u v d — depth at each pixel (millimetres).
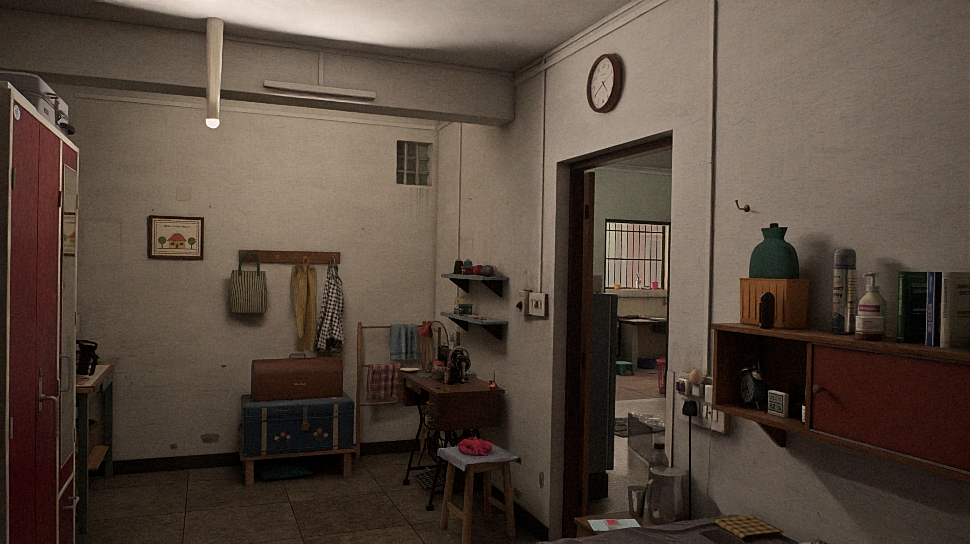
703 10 2624
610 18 3216
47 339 2396
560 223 3738
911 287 1713
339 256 5352
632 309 10923
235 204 5080
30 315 2158
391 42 3700
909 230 1833
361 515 4142
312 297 5194
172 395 4938
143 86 3559
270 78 3700
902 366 1638
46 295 2372
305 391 4879
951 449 1523
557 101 3723
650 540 2051
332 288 5213
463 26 3433
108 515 4023
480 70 4136
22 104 2004
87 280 4725
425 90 4024
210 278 5024
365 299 5453
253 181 5125
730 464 2454
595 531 2505
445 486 3946
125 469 4819
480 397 4156
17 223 1991
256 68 3672
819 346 1867
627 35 3104
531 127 4018
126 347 4822
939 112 1758
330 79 3819
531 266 3992
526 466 4012
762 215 2331
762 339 2309
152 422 4891
